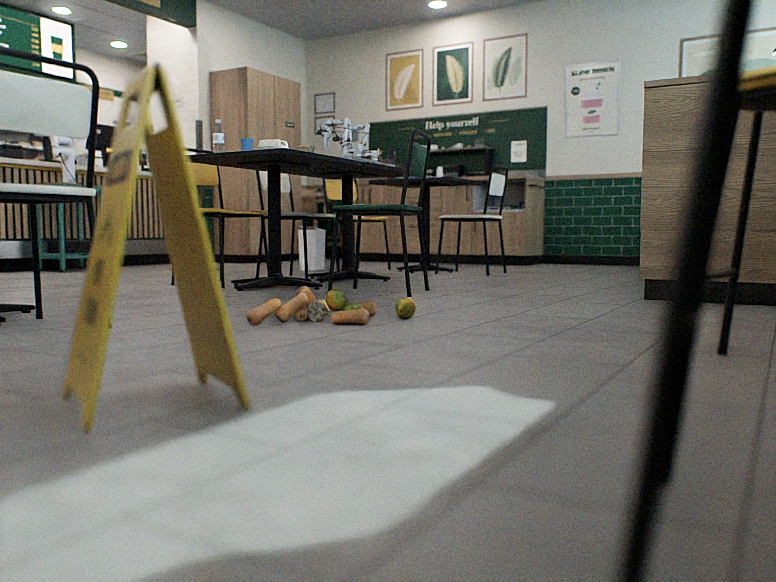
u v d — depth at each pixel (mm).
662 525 752
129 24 8033
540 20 7207
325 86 8605
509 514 781
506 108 7460
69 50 7908
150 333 2183
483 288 4016
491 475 907
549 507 801
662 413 535
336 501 818
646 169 3302
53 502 813
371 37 8228
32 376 1525
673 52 6595
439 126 7847
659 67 6666
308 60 8705
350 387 1424
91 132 2233
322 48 8587
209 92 7323
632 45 6774
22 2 7275
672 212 3258
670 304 538
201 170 4360
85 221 6139
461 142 7728
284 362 1698
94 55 9261
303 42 8668
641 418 1189
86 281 1316
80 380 1195
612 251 7004
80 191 2221
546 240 7337
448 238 7245
